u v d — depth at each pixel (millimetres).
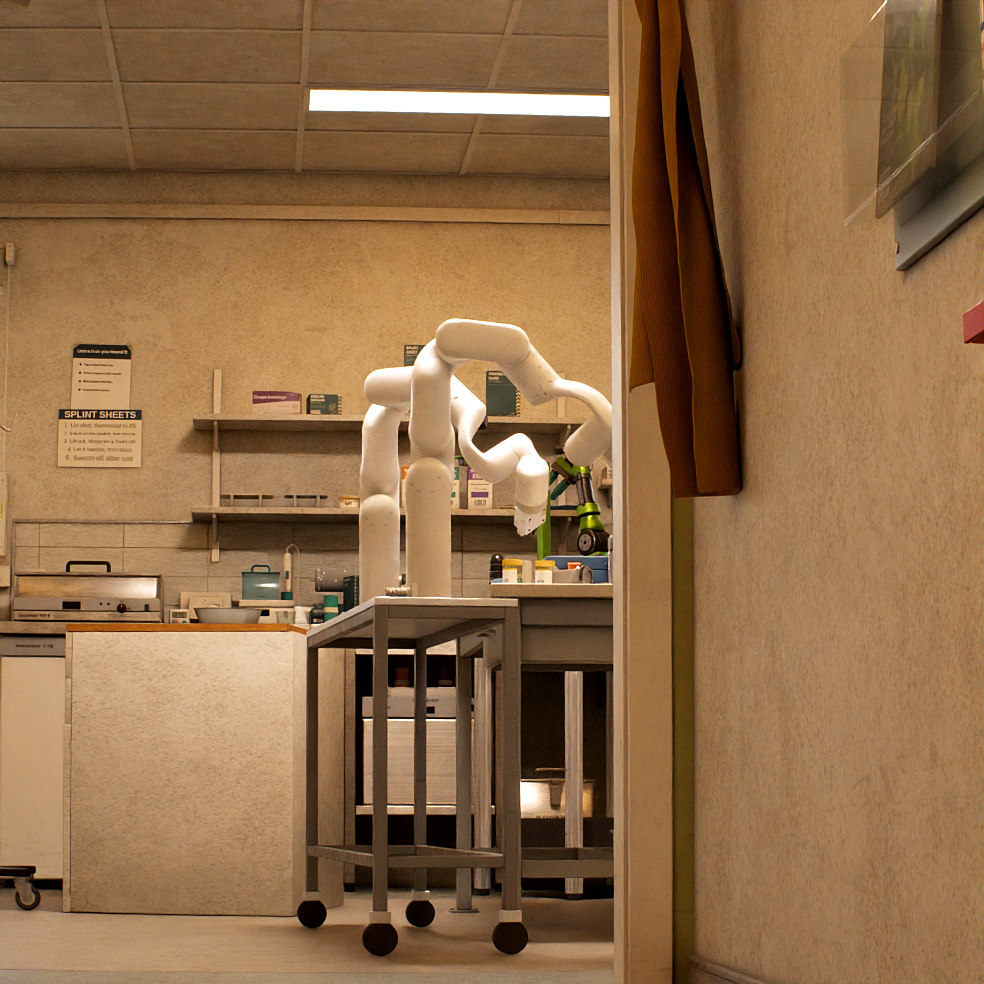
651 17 3363
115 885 6891
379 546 6144
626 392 3675
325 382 9401
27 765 8589
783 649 3013
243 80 8245
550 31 7723
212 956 5121
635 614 3639
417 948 5446
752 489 3219
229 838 6869
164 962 4917
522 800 8757
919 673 2376
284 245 9443
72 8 7437
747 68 3260
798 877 2905
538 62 8056
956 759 2240
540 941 5709
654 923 3593
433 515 5469
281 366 9393
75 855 6913
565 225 9546
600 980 4491
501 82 8288
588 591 5819
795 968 2910
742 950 3240
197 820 6885
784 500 3017
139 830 6900
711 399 3276
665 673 3633
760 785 3142
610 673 8721
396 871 9219
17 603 8726
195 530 9301
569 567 6475
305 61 8012
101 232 9388
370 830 9238
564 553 9393
